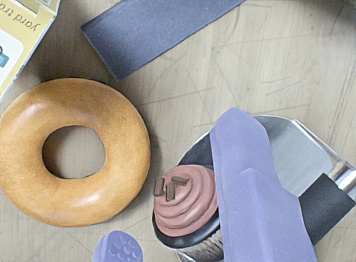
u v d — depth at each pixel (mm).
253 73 358
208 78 352
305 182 397
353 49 366
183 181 324
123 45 326
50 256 378
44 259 378
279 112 373
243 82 359
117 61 330
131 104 328
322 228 319
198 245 326
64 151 351
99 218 339
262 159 145
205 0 327
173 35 333
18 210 360
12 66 197
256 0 340
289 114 375
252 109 367
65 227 372
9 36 193
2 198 354
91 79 329
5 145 310
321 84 371
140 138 325
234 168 135
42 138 318
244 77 357
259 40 350
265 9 343
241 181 128
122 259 184
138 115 328
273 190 128
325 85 372
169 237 333
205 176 332
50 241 373
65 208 331
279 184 140
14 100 314
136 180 332
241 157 138
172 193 323
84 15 321
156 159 367
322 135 387
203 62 348
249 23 344
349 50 366
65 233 373
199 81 352
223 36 344
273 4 343
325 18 354
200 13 330
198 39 341
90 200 334
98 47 323
